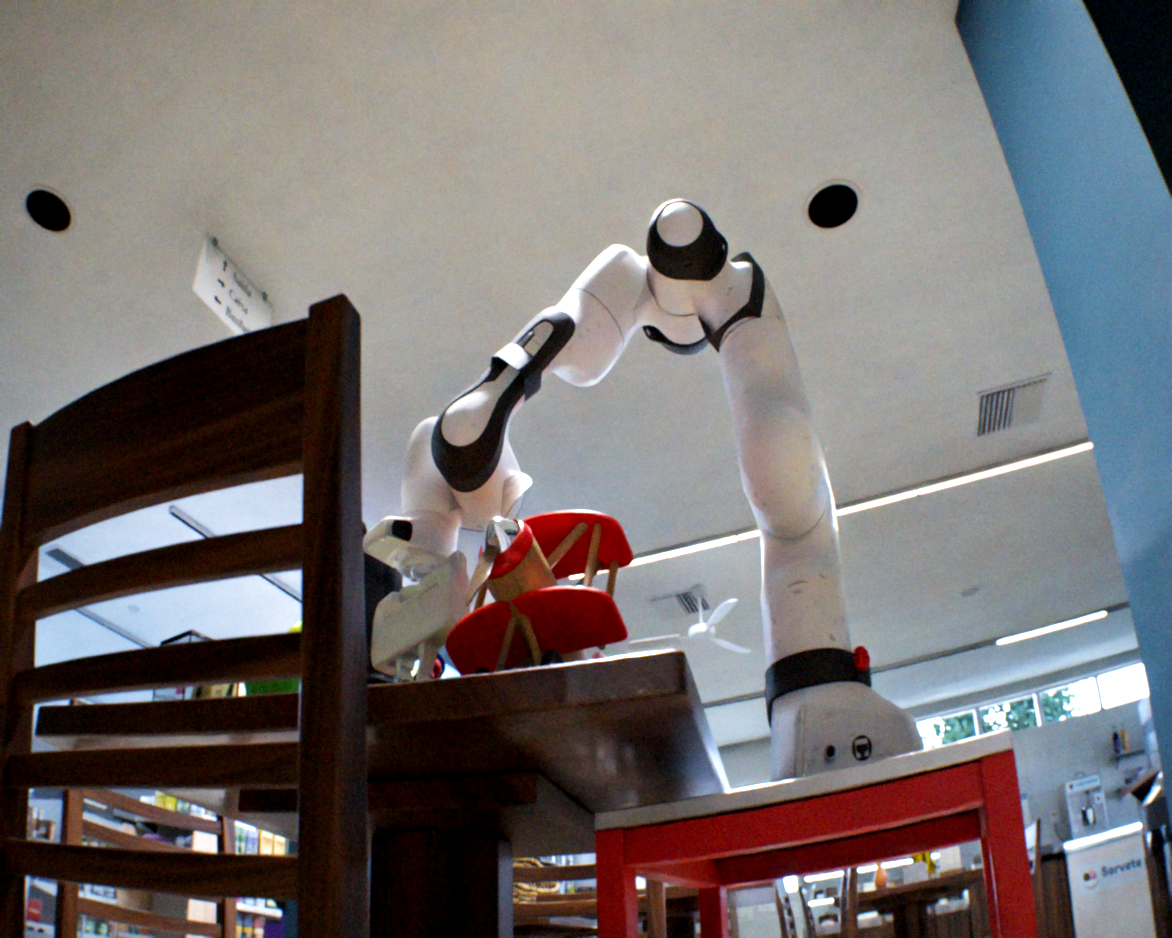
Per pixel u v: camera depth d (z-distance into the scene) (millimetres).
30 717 610
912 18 2492
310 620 508
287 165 2894
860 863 1015
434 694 704
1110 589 6838
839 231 3290
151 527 5096
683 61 2648
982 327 3794
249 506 4913
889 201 3154
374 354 3813
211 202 2994
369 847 1114
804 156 2978
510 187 3063
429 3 2432
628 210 3182
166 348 3668
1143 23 1608
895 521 5424
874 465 4814
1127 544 1708
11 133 2582
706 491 4977
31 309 3352
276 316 3554
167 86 2552
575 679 679
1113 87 1578
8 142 2611
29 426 653
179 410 572
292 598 6060
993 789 670
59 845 523
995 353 3962
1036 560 6138
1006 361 4017
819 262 3436
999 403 4295
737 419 1084
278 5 2376
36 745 9946
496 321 3675
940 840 976
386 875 1014
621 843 818
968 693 9204
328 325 556
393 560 1098
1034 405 4323
